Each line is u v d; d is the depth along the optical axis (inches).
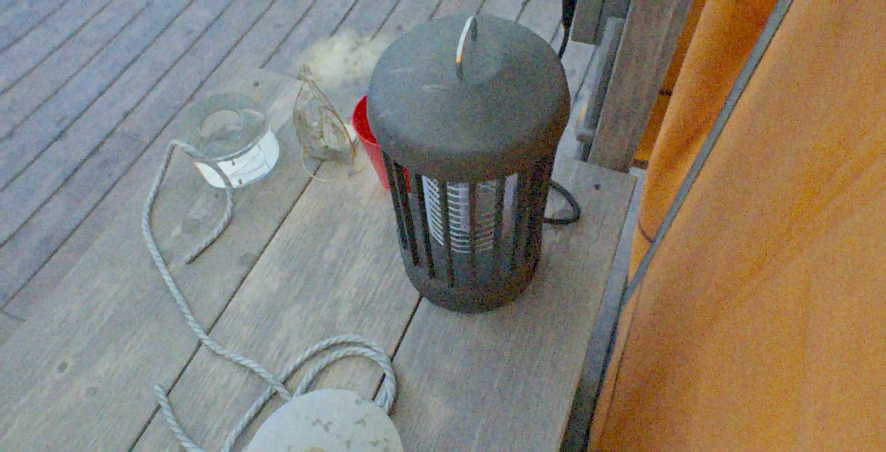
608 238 21.58
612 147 22.95
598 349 54.74
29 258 63.32
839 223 13.10
